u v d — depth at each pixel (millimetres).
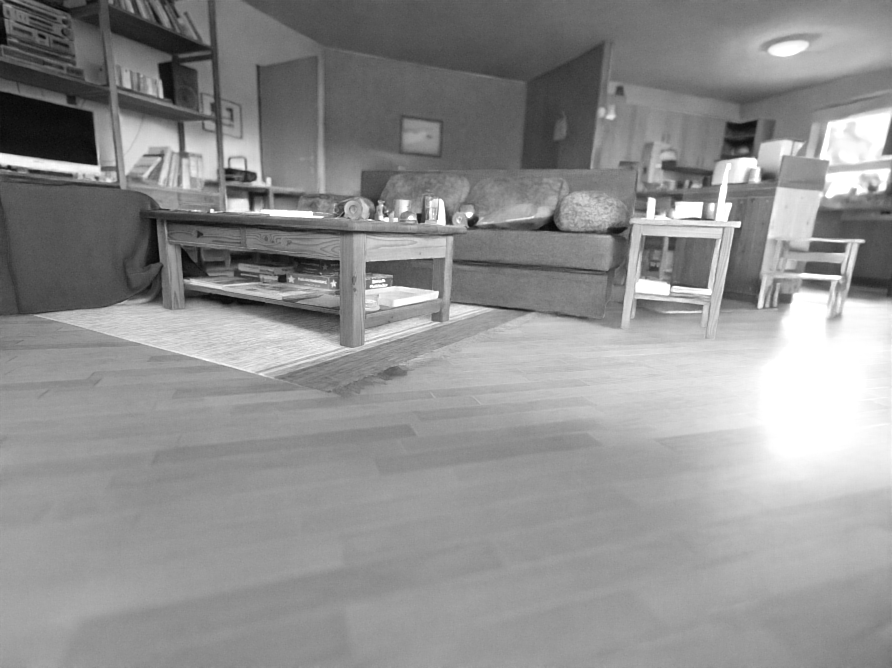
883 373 1727
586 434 1070
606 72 5364
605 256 2320
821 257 3202
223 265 4322
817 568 670
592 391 1366
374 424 1066
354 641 514
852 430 1177
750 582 634
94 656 486
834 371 1720
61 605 546
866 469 975
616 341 2032
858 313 3250
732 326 2528
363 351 1652
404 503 769
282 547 654
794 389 1483
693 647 529
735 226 2028
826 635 557
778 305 3475
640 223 2177
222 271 3861
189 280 2232
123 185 3442
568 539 700
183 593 568
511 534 705
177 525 691
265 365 1440
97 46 3723
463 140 6745
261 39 5069
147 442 935
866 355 2000
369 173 3712
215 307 2320
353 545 664
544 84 6449
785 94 6902
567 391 1355
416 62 6272
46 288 1965
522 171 3220
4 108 2922
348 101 6125
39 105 3070
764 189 3366
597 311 2426
